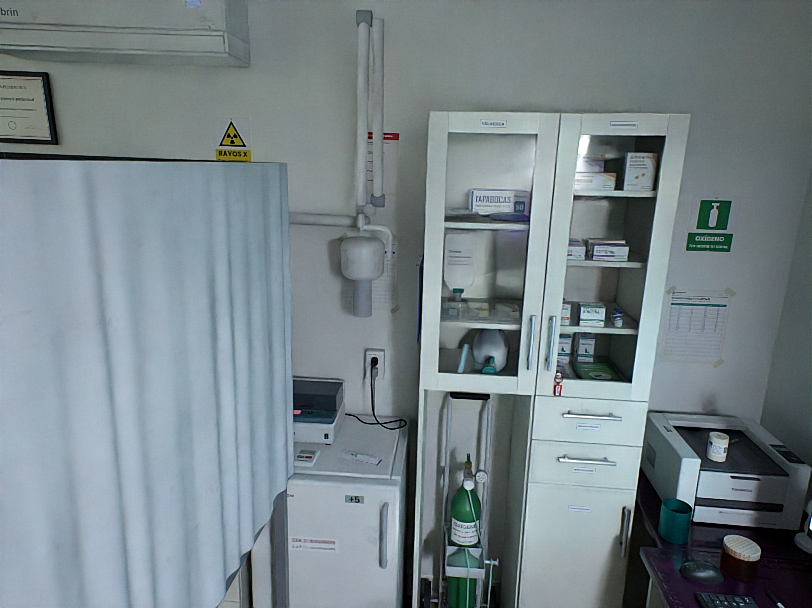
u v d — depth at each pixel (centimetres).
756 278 203.4
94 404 76.0
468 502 205.2
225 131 204.8
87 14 179.8
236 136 205.0
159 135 207.4
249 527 134.2
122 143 209.1
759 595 149.4
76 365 72.6
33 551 67.2
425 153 201.5
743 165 194.6
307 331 221.5
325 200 208.4
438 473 232.3
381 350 218.4
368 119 200.2
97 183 75.2
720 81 188.9
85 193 71.9
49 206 66.6
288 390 160.8
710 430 198.2
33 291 64.6
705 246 201.7
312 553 183.2
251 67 199.1
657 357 213.2
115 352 80.8
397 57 194.5
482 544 207.0
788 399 199.5
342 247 184.7
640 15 185.9
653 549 164.9
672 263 204.3
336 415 200.2
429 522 238.2
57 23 181.4
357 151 181.4
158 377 92.2
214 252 110.1
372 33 177.4
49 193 66.5
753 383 212.8
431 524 238.4
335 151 203.8
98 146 210.1
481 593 212.1
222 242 111.8
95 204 74.9
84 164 71.7
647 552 163.5
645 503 186.9
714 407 216.2
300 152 204.8
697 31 185.8
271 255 141.7
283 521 170.6
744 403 214.9
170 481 97.4
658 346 212.1
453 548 207.5
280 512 169.9
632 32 187.2
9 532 63.7
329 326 220.3
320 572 184.7
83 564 77.3
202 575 113.9
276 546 173.0
